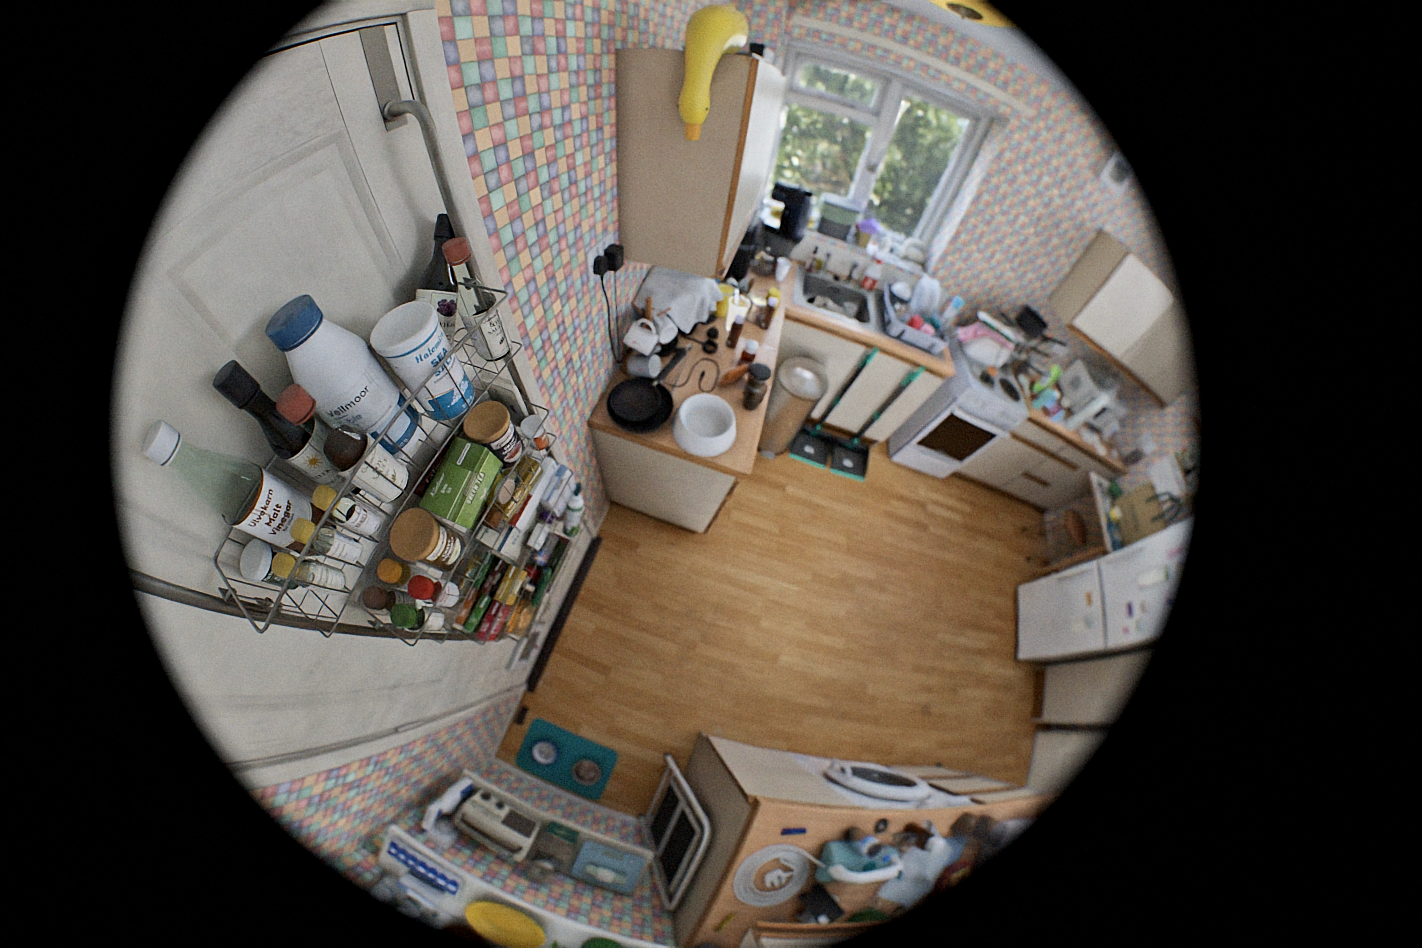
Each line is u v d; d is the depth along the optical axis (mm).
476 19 229
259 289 192
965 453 1786
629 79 541
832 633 1576
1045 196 903
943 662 1423
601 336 1065
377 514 302
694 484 1308
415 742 581
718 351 1412
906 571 1752
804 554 1826
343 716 362
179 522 144
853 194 1611
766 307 1418
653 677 1463
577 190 636
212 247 132
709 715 1361
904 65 831
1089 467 1356
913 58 778
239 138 107
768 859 471
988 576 1692
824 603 1669
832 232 1688
